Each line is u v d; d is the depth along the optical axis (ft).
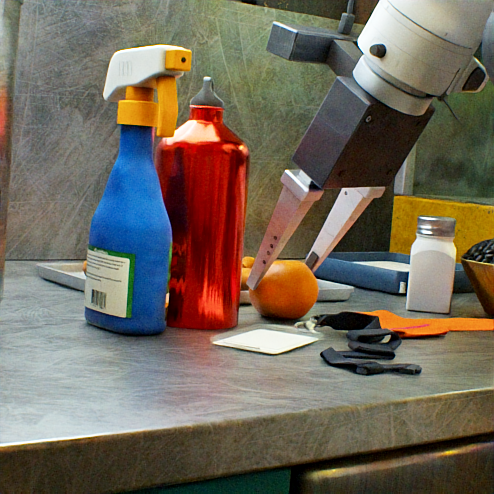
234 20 4.672
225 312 3.015
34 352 2.510
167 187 2.976
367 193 3.216
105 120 4.343
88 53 4.261
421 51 2.804
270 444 2.111
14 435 1.823
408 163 4.982
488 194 5.826
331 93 2.942
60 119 4.220
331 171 2.960
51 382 2.229
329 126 2.953
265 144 4.855
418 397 2.367
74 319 2.990
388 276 4.042
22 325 2.836
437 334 3.165
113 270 2.816
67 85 4.221
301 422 2.154
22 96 4.110
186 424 1.993
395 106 2.913
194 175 2.942
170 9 4.468
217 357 2.627
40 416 1.959
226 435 2.041
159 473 1.956
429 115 3.097
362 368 2.561
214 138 2.960
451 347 3.013
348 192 3.265
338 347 2.884
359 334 2.960
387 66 2.846
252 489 2.183
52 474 1.820
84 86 4.267
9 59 2.738
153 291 2.811
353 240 5.253
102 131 4.341
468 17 2.777
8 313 2.997
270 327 3.116
